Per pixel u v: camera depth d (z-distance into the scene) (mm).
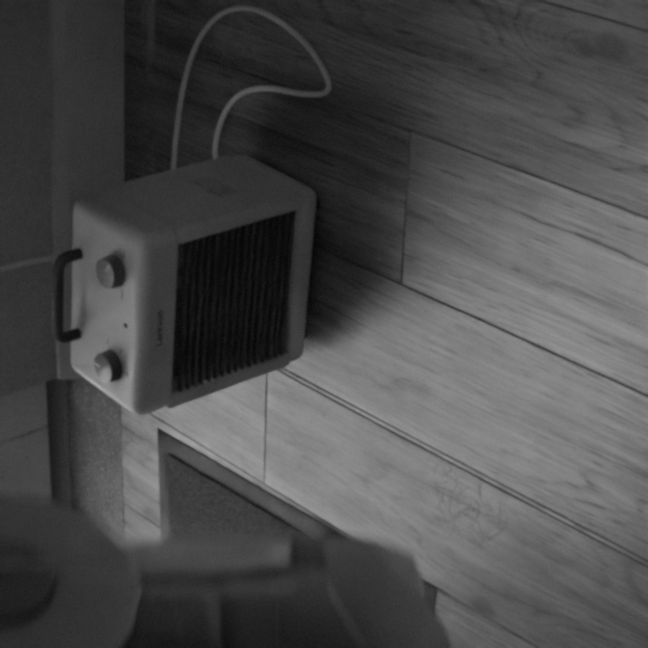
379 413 1676
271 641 76
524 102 1415
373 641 77
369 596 79
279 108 1667
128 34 1833
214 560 81
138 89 1846
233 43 1695
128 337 1557
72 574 78
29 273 1882
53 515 81
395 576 82
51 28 1777
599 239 1392
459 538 1633
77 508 2214
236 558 81
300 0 1599
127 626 75
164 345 1571
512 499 1560
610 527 1471
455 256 1532
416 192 1549
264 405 1822
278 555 82
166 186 1610
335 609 78
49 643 74
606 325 1412
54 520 81
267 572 80
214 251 1572
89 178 1877
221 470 1917
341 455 1742
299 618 77
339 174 1625
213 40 1719
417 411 1631
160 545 83
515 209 1458
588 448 1467
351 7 1547
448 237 1532
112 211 1547
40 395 2140
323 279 1687
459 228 1518
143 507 2079
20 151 1813
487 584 1619
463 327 1549
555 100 1387
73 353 1644
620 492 1450
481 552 1613
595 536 1488
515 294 1486
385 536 1722
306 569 80
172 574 79
